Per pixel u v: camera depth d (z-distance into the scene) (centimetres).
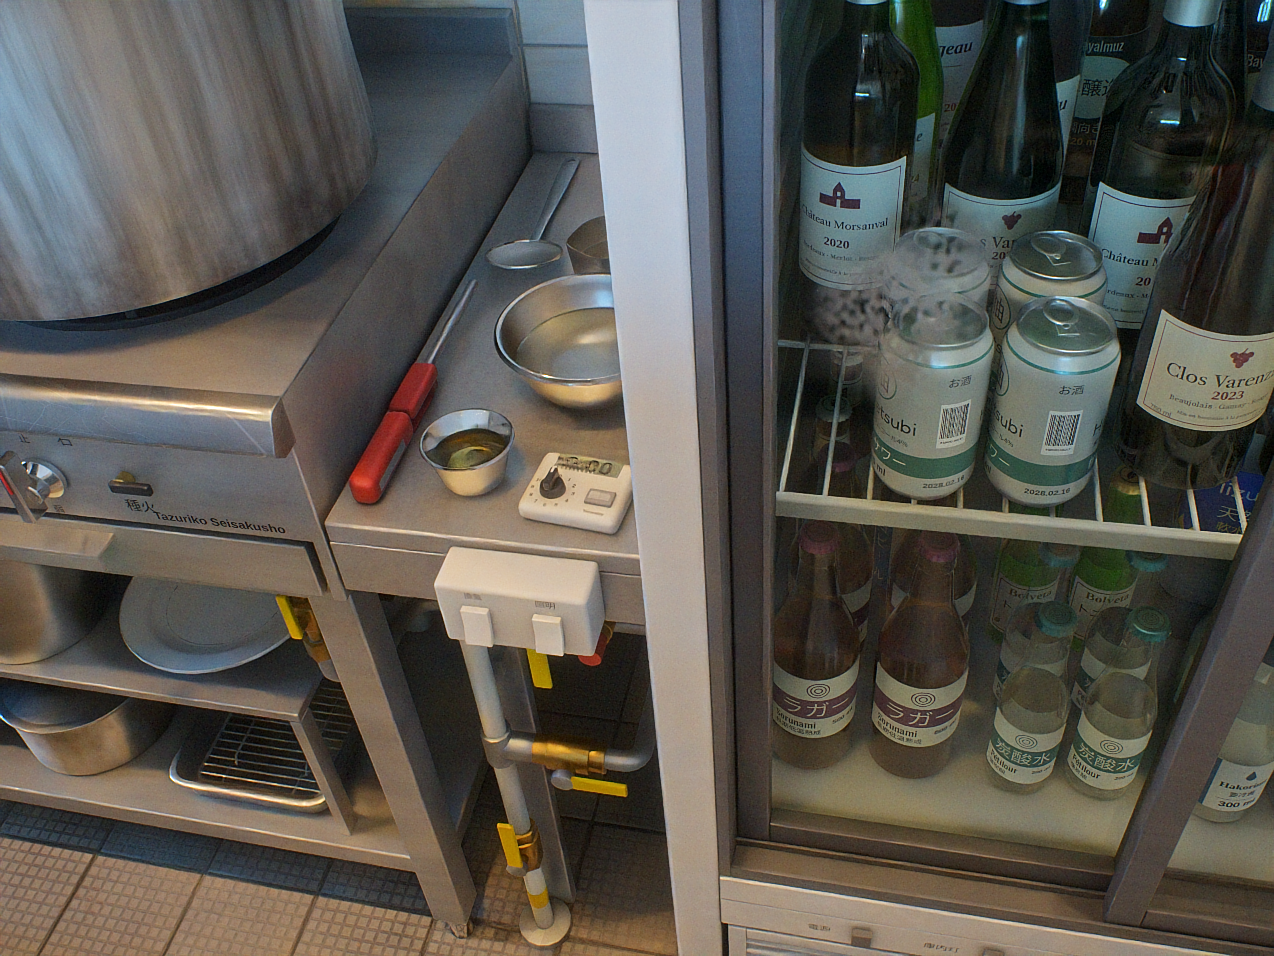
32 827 149.3
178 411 79.6
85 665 116.5
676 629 75.9
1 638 114.4
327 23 83.7
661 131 52.4
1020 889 93.0
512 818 117.4
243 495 86.0
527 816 118.6
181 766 129.2
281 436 79.7
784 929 100.2
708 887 98.0
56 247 77.5
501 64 116.4
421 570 87.1
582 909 135.9
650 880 137.9
